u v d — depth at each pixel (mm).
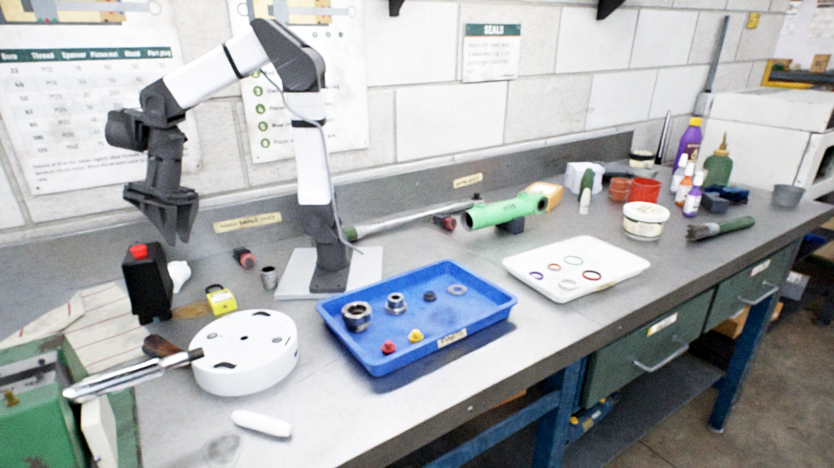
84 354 692
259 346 644
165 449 534
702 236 1054
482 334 735
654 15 1614
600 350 853
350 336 725
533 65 1382
